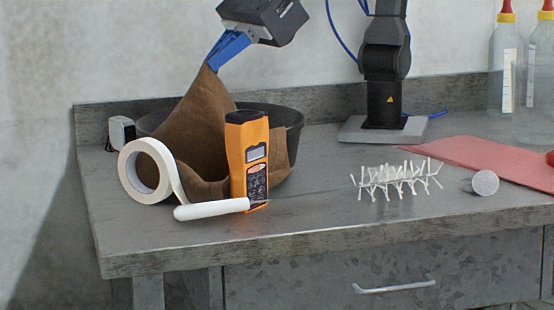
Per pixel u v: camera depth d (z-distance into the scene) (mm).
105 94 1690
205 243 1161
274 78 1767
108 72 1681
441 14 1823
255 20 1293
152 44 1689
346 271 1254
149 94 1711
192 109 1311
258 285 1225
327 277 1249
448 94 1839
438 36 1834
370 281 1268
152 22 1679
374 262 1262
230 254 1173
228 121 1237
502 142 1608
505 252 1313
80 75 1670
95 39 1660
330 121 1788
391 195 1330
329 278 1250
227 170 1340
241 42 1314
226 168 1338
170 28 1691
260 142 1267
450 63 1855
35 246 1728
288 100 1755
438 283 1297
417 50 1829
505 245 1310
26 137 1673
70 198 1722
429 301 1301
